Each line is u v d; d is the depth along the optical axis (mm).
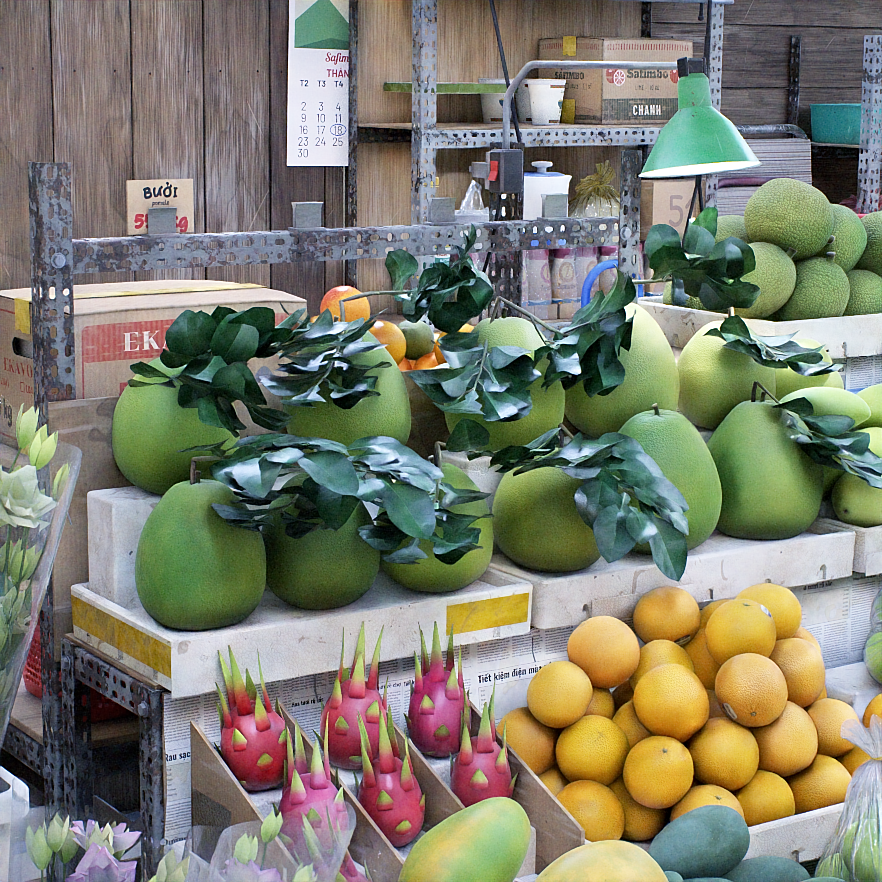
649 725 2562
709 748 2559
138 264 2672
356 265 4743
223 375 2398
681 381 3059
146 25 4408
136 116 4428
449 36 4828
